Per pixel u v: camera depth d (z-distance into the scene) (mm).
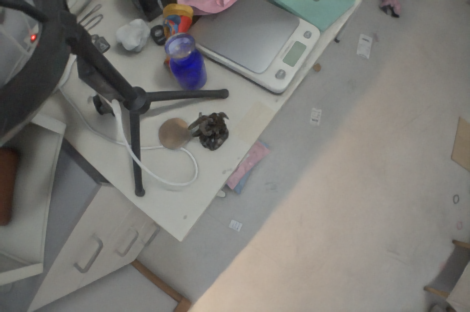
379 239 1106
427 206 1131
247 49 416
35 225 385
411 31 1303
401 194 1141
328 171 1158
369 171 1159
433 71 1259
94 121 423
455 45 1300
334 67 1246
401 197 1139
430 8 1346
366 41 1277
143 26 413
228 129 421
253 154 1050
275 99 430
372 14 1315
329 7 453
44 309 468
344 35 1282
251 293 1067
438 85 1244
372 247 1100
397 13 1288
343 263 1089
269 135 1183
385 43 1280
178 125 411
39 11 138
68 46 160
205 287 1070
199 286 1071
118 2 468
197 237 1107
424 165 1166
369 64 1254
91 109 427
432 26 1318
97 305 634
